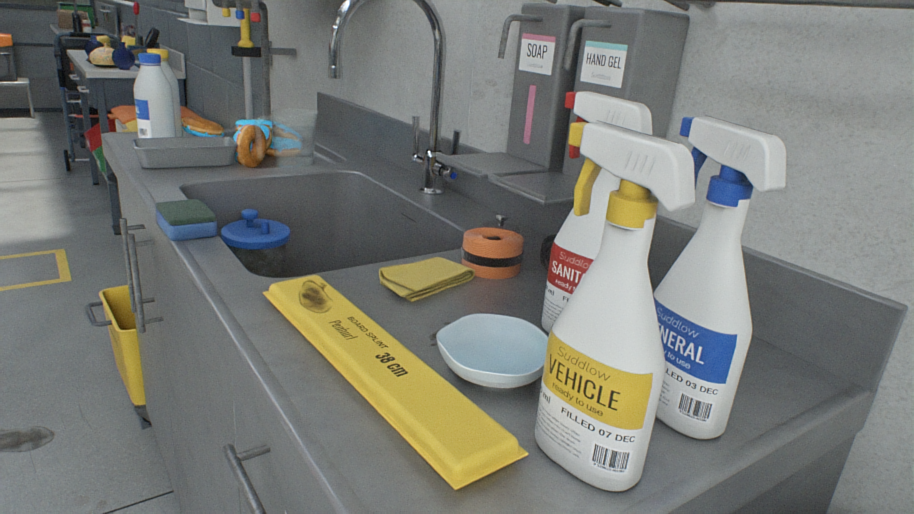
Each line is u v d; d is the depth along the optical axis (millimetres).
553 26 839
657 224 837
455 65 1201
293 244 1315
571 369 465
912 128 595
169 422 1362
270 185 1249
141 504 1581
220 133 1521
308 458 483
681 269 535
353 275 817
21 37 5819
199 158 1245
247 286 761
